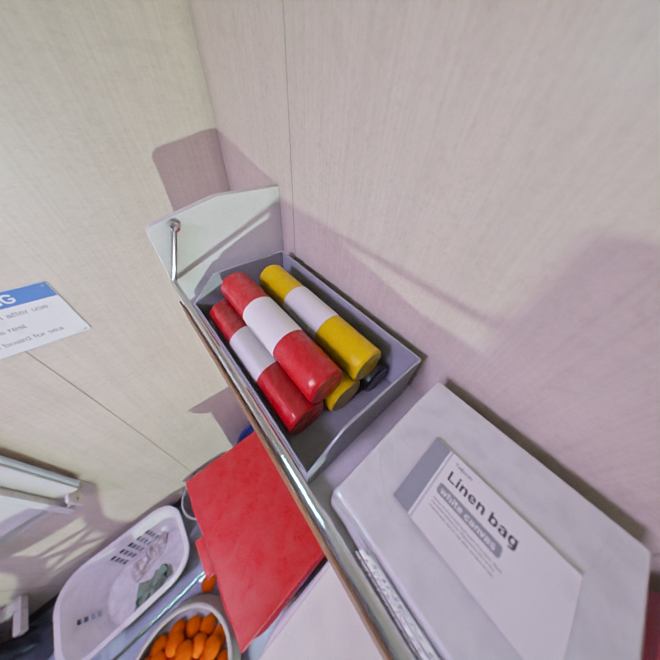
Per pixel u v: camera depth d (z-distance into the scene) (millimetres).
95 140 458
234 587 689
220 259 469
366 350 326
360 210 333
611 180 164
